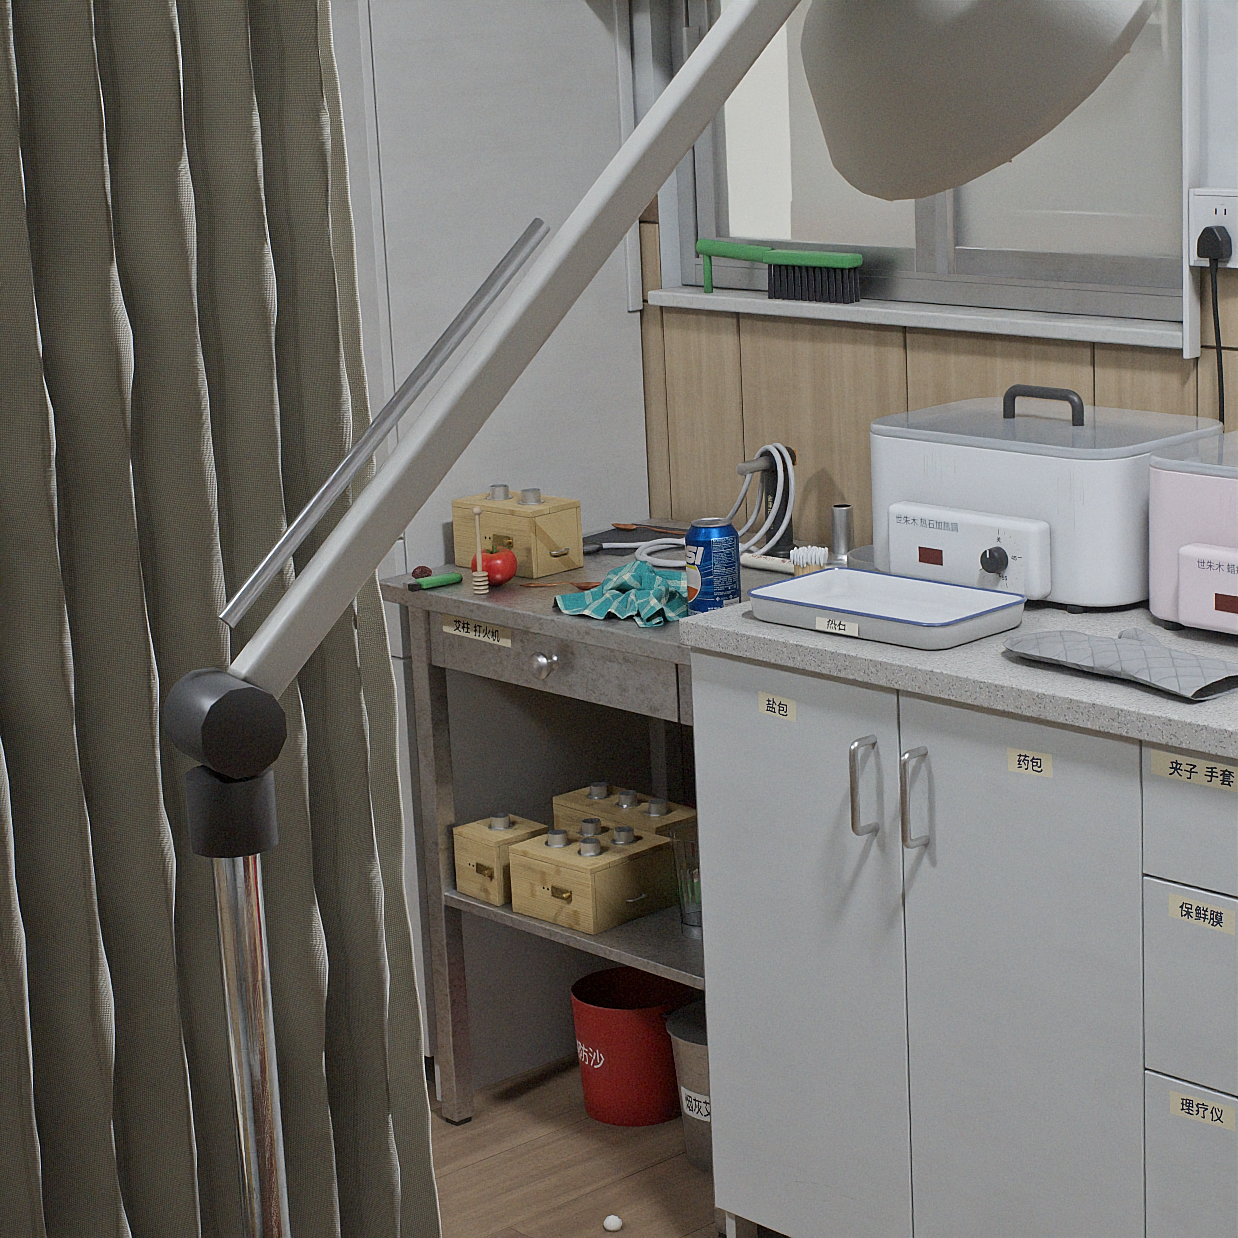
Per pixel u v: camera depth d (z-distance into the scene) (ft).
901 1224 10.221
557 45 12.490
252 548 6.082
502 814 12.305
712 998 10.760
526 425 12.666
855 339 12.077
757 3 4.826
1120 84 11.158
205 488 5.885
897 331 11.891
